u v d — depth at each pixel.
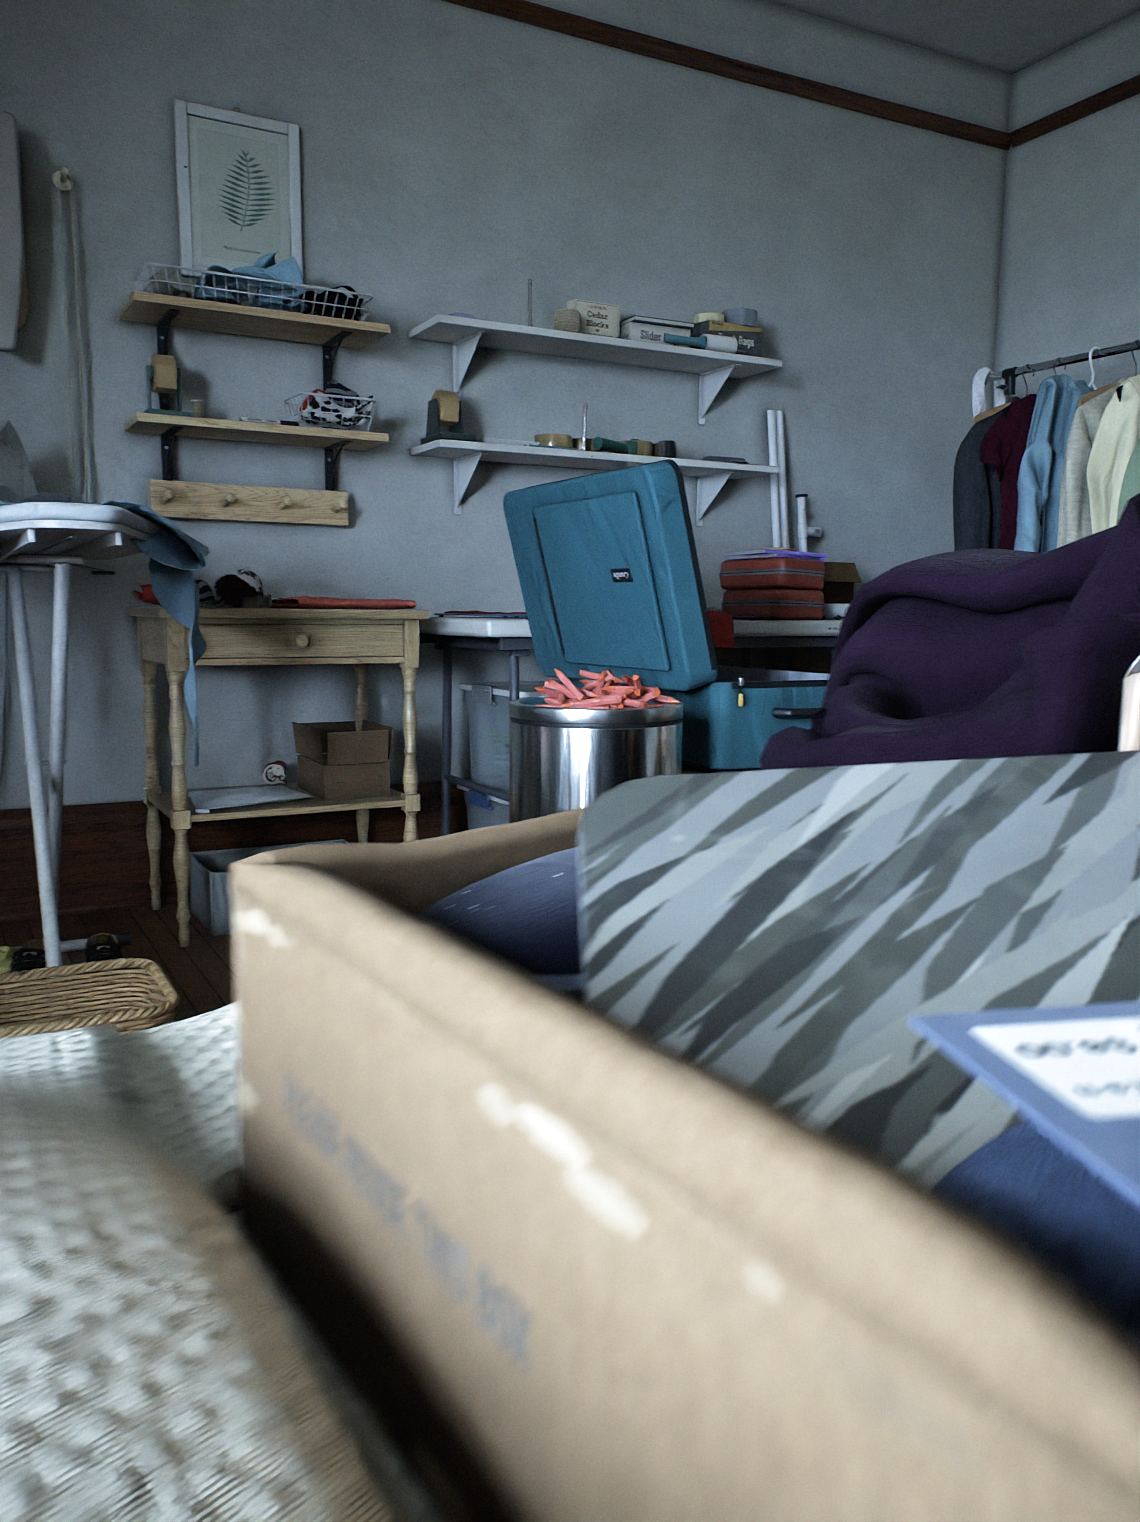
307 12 3.042
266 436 2.954
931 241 4.086
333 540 3.215
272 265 2.963
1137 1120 0.127
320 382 3.154
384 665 3.322
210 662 2.655
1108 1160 0.118
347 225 3.144
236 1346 0.174
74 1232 0.194
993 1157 0.142
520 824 0.295
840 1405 0.108
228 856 3.049
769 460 3.823
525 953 0.223
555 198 3.415
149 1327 0.173
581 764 1.928
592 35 3.403
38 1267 0.181
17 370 2.818
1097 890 0.211
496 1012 0.161
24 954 2.309
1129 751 0.240
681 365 3.575
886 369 4.055
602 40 3.420
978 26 3.834
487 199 3.319
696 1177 0.125
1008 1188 0.136
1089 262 3.930
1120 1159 0.118
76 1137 0.248
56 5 2.781
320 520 3.145
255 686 3.159
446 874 0.282
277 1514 0.146
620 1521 0.141
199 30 2.928
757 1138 0.118
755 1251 0.117
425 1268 0.185
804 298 3.862
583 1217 0.144
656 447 3.520
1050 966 0.198
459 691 3.438
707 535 3.785
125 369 2.927
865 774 0.238
